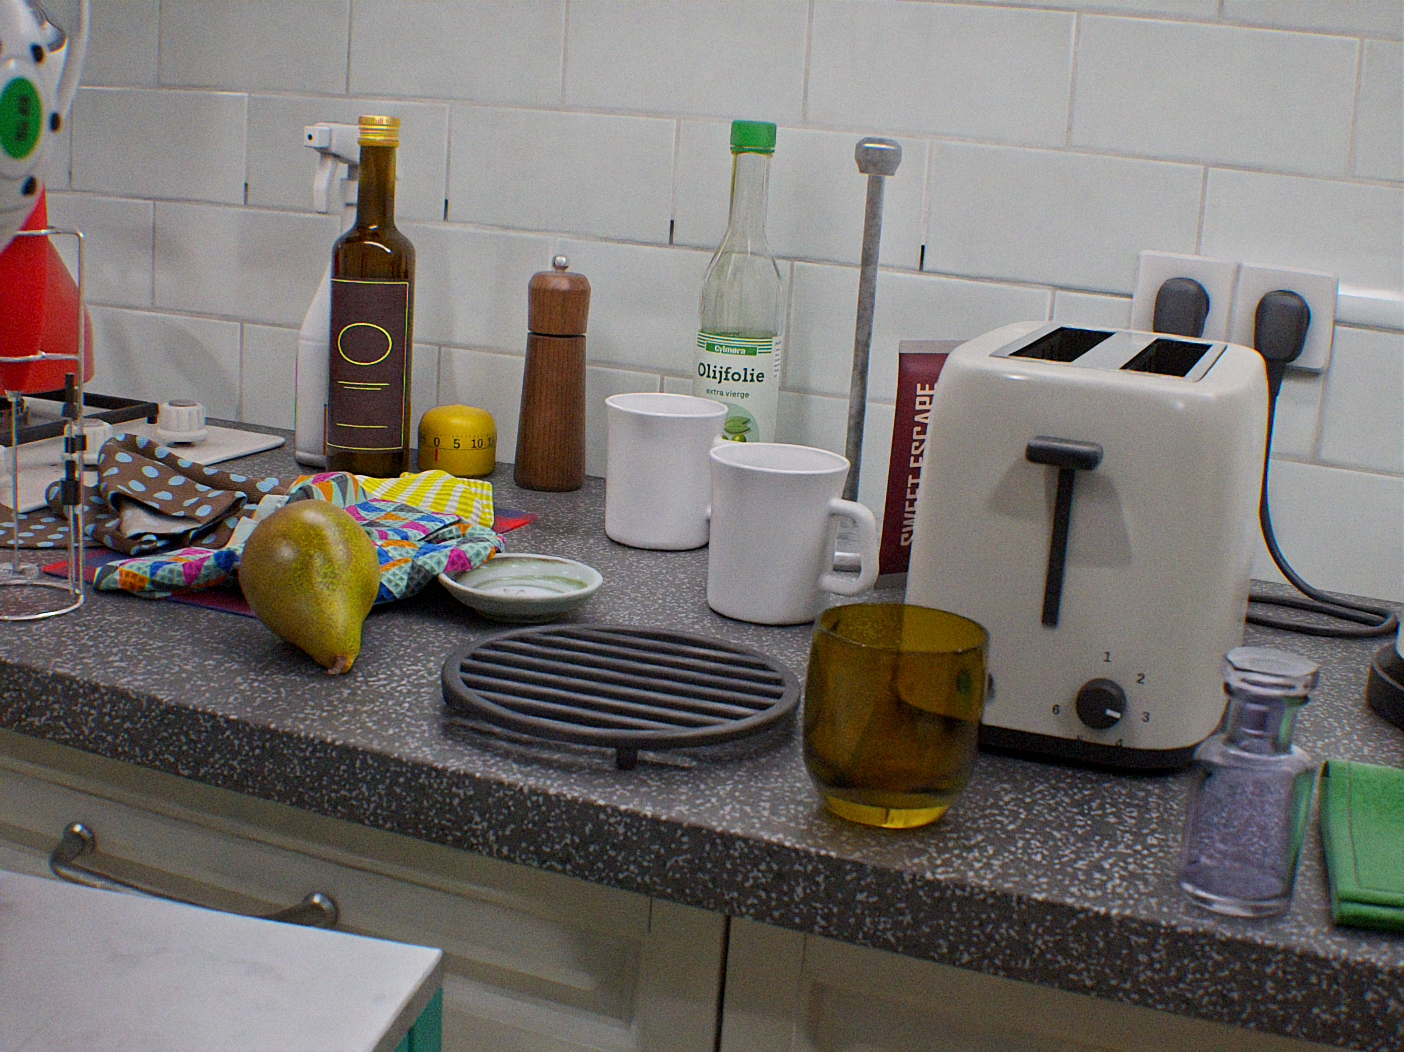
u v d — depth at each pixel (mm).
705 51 1365
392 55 1468
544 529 1281
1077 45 1258
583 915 861
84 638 968
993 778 857
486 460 1428
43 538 1153
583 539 1261
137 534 1148
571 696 882
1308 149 1208
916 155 1317
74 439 993
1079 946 724
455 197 1470
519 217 1451
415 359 1513
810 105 1341
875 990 810
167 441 1462
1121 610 850
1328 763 824
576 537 1265
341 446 1356
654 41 1379
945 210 1317
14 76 481
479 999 900
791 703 892
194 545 1157
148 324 1615
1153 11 1231
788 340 1384
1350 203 1204
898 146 1221
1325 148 1204
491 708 855
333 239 1522
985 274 1315
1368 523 1240
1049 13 1260
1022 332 1005
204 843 953
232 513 1169
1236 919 713
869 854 761
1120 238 1271
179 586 1045
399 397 1359
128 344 1628
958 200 1312
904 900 751
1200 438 834
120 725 899
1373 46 1177
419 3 1450
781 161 1358
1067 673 864
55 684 912
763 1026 834
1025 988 780
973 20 1282
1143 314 1267
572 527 1293
